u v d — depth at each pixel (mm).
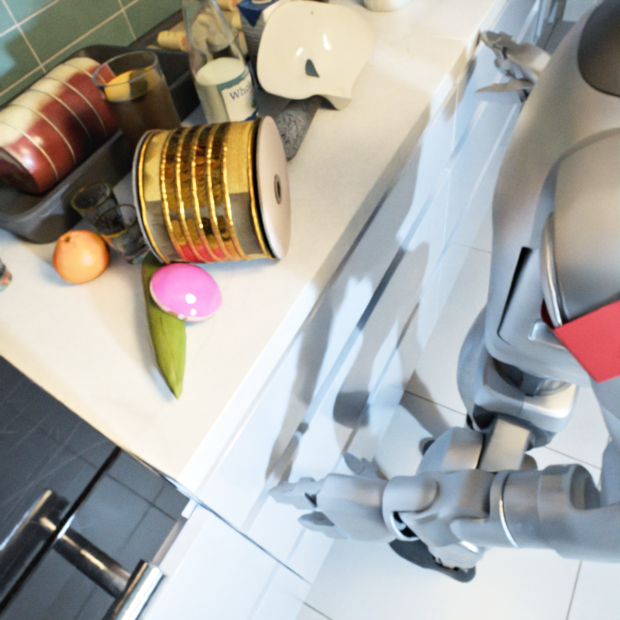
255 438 504
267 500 597
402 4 798
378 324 795
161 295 428
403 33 748
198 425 396
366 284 670
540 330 367
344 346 712
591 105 234
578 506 321
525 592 1029
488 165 1296
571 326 212
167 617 454
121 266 527
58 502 281
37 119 582
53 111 594
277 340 448
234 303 469
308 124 598
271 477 613
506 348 397
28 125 574
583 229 205
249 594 652
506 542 359
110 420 413
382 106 632
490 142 1211
